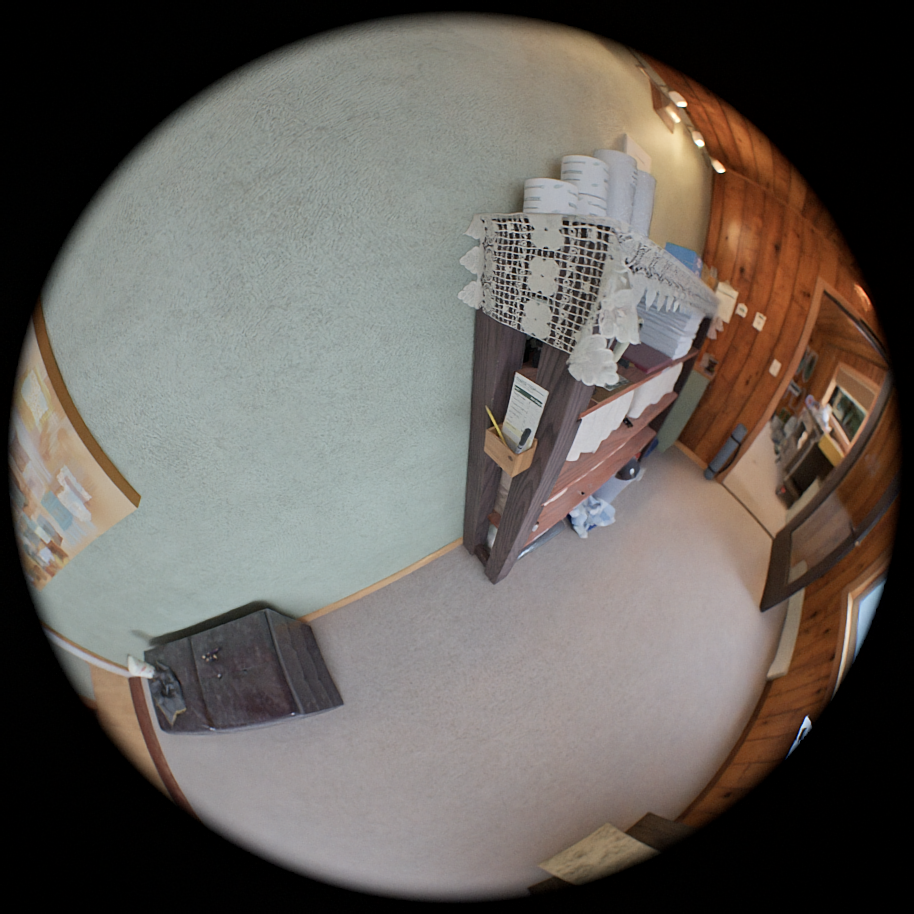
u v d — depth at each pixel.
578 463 0.867
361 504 0.768
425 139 0.233
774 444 2.074
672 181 0.466
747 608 0.855
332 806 0.329
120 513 0.246
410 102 0.155
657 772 0.342
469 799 0.450
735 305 1.009
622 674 0.834
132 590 0.336
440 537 1.231
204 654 0.500
